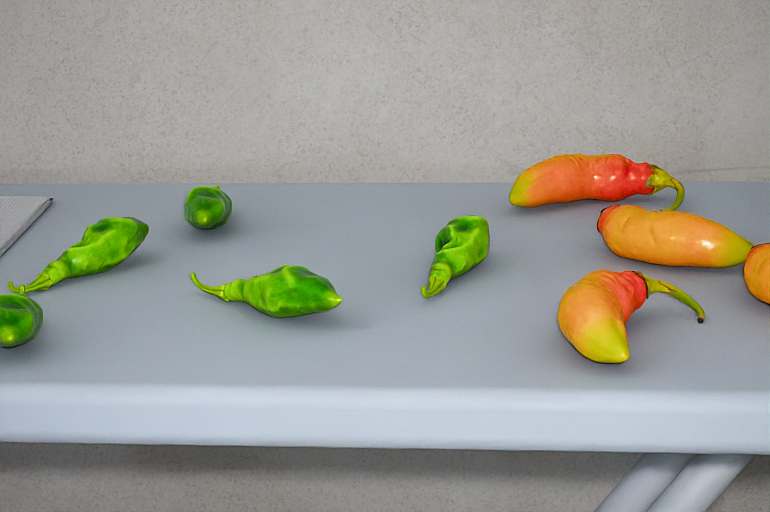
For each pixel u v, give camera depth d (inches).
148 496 47.64
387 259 35.43
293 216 39.05
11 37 44.93
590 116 43.58
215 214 37.06
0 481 48.08
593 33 43.06
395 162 44.49
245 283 32.32
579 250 35.61
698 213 38.15
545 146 43.91
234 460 47.06
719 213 38.09
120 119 45.11
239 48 44.26
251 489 47.21
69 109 45.21
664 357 29.15
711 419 27.43
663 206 38.83
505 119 43.86
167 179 45.35
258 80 44.40
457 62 43.66
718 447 27.58
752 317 31.05
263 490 47.17
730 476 33.34
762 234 36.33
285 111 44.52
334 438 28.32
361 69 44.01
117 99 44.99
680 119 43.32
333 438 28.32
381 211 39.23
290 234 37.56
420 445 28.21
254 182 45.08
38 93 45.21
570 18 43.04
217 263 35.56
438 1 43.34
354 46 43.88
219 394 28.45
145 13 44.34
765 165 43.34
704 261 33.58
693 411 27.46
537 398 27.79
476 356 29.51
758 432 27.39
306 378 28.73
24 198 40.64
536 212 38.69
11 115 45.45
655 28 42.85
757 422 27.35
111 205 40.59
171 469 47.36
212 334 31.12
